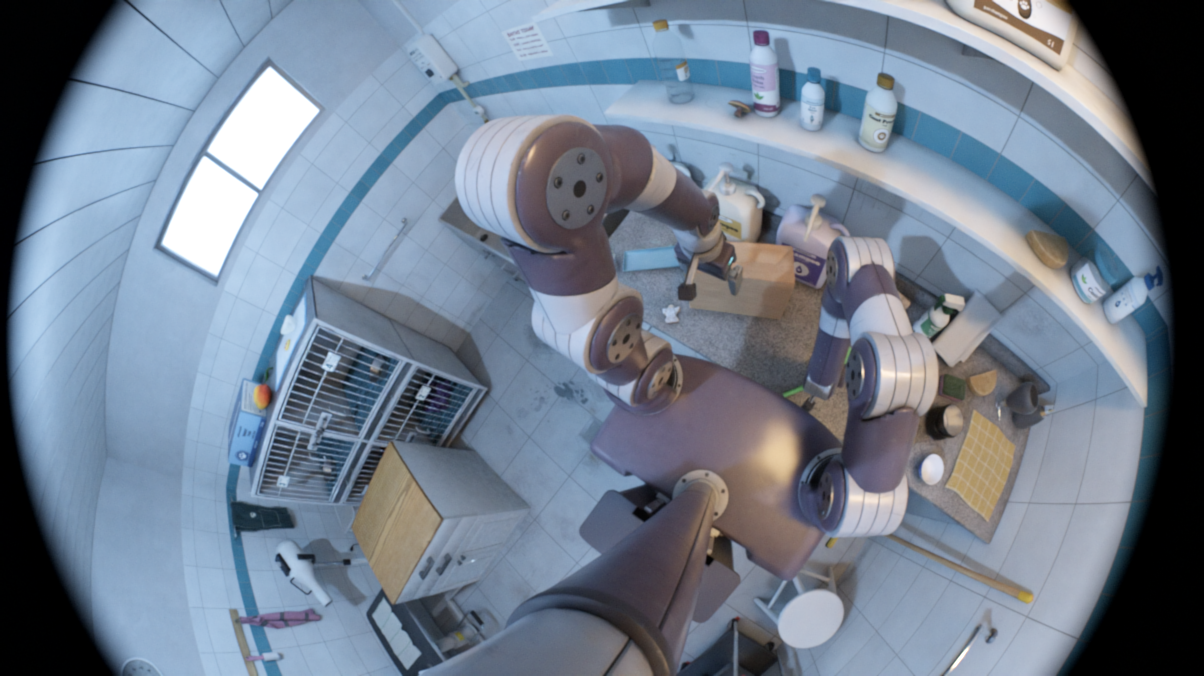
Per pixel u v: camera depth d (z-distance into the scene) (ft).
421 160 5.444
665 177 0.858
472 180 0.576
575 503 5.932
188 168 1.958
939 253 1.694
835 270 1.094
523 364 7.632
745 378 1.613
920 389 0.664
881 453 0.757
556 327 0.953
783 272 2.357
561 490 6.144
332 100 3.478
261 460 3.500
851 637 2.091
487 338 8.423
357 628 4.190
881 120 1.118
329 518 6.521
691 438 1.614
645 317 3.513
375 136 4.469
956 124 0.848
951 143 0.977
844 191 2.126
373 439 5.429
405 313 6.966
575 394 6.809
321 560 5.121
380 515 4.574
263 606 2.787
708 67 1.970
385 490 4.716
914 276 2.129
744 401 1.568
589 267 0.764
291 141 3.454
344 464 5.206
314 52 2.676
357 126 4.099
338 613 4.180
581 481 6.060
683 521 0.571
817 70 1.198
